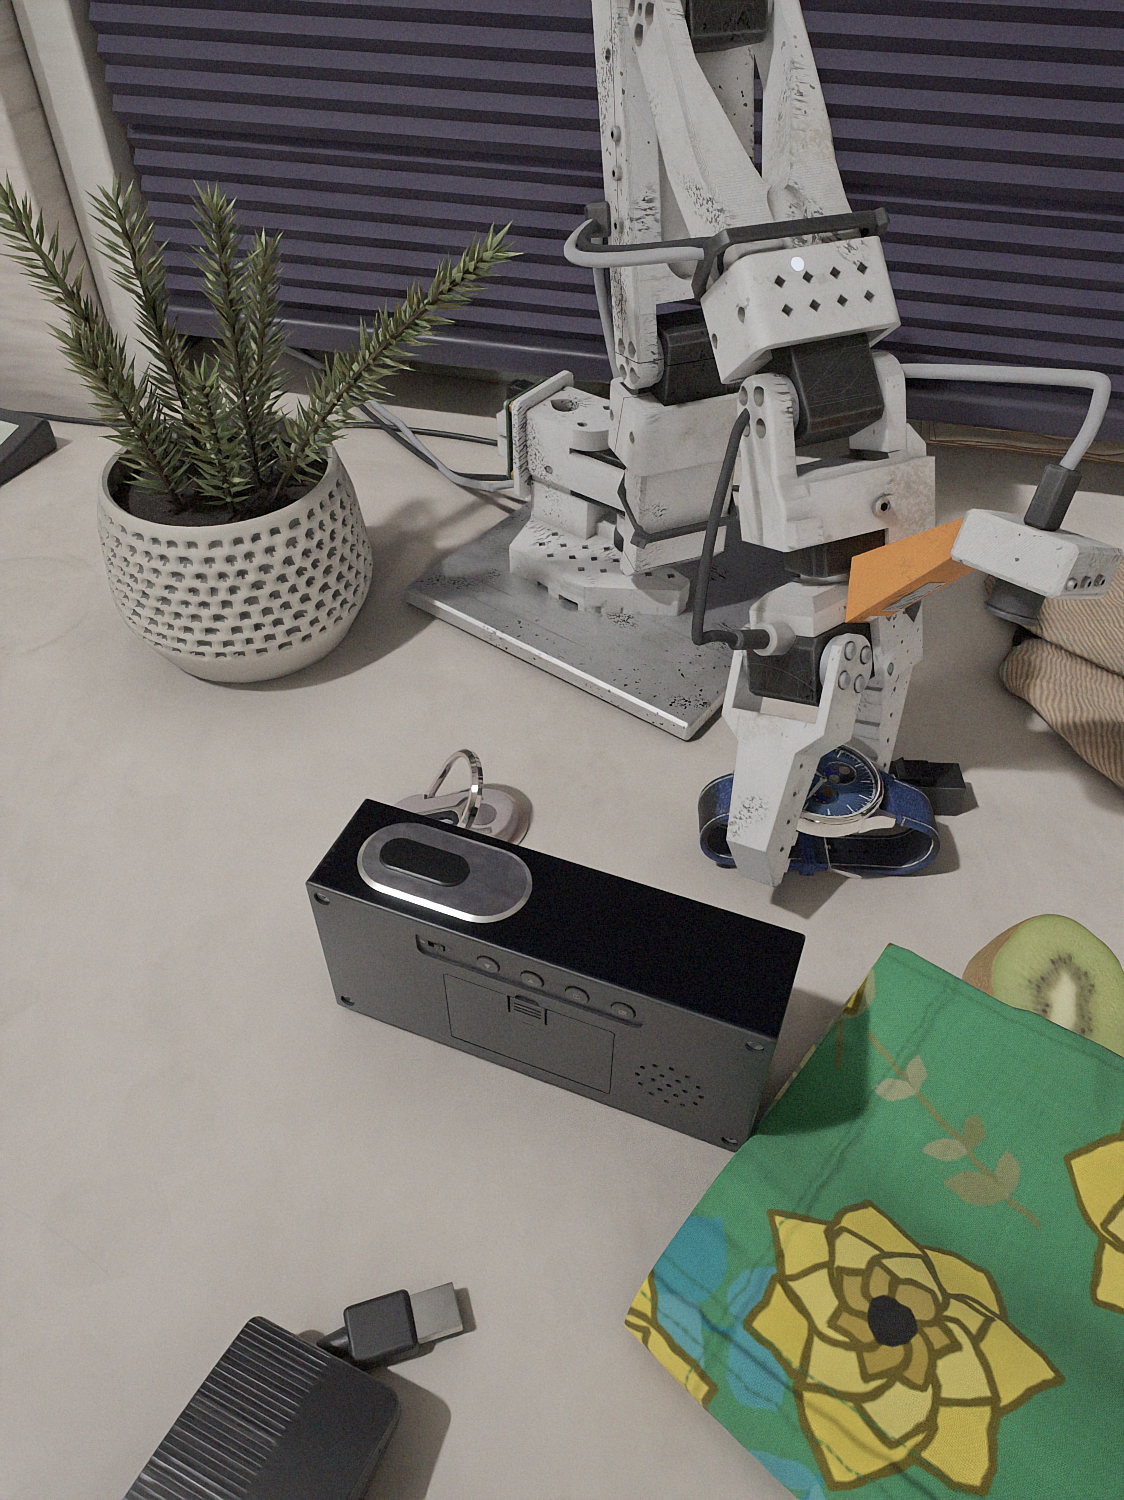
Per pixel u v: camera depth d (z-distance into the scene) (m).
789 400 0.334
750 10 0.343
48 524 0.582
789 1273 0.289
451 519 0.587
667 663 0.485
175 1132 0.337
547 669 0.492
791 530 0.341
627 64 0.363
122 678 0.492
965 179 0.497
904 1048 0.338
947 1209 0.318
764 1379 0.271
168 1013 0.367
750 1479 0.273
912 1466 0.258
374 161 0.563
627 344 0.417
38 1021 0.365
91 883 0.407
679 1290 0.287
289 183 0.583
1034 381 0.312
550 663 0.488
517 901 0.313
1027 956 0.335
